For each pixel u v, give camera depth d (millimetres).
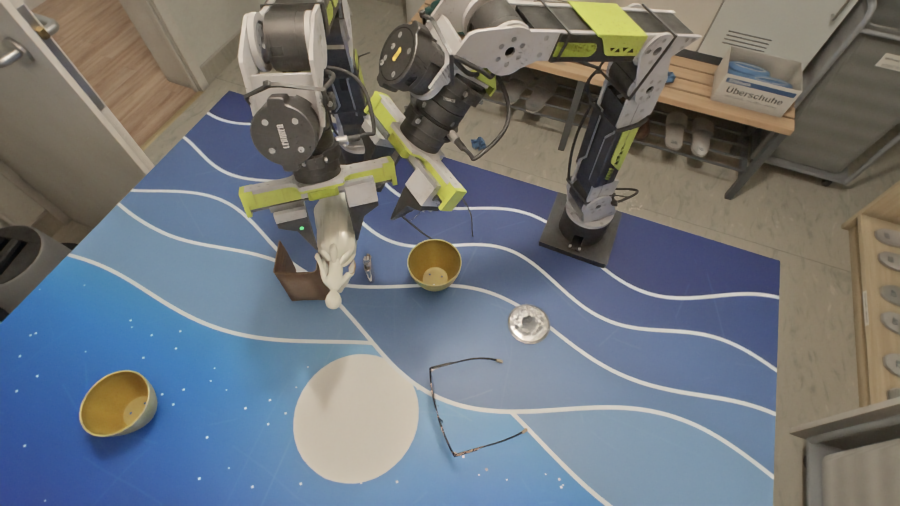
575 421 768
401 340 837
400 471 725
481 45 448
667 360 824
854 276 1848
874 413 1253
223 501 700
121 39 2602
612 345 837
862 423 1318
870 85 1690
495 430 758
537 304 878
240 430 753
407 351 826
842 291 1830
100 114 1011
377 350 826
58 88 969
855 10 1646
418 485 715
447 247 873
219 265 913
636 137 2041
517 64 485
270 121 433
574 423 766
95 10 2743
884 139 2273
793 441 1535
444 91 501
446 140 538
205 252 928
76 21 2684
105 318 851
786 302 1802
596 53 516
